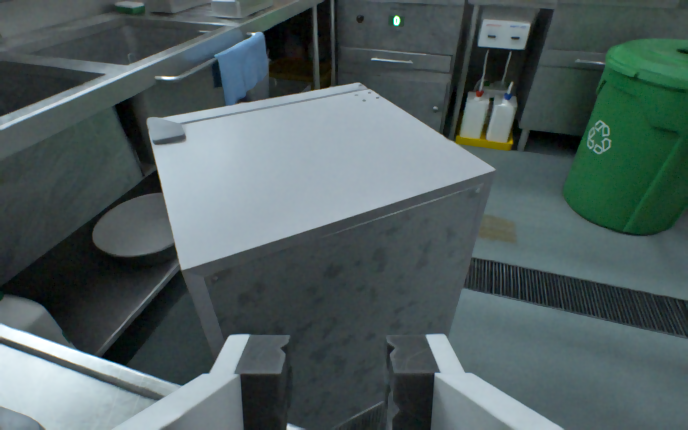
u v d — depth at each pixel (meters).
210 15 1.563
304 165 0.614
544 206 1.942
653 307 1.439
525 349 1.301
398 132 0.707
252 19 1.479
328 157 0.634
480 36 2.092
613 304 1.466
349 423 0.889
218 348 0.535
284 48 2.940
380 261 0.596
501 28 2.038
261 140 0.683
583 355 1.282
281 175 0.590
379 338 0.732
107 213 1.433
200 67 1.130
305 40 3.057
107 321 1.165
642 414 1.129
